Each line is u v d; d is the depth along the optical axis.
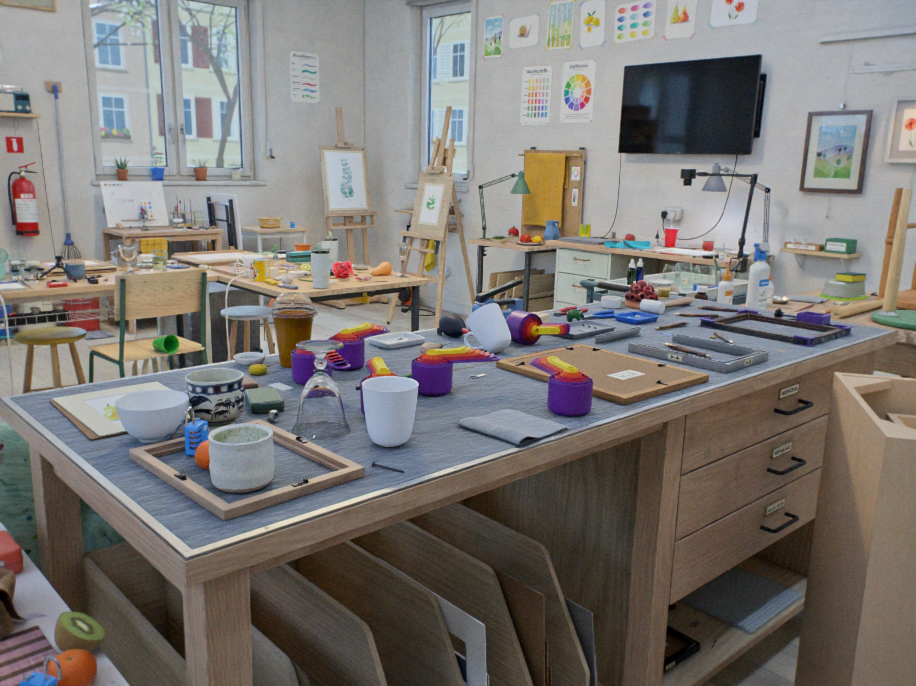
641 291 2.414
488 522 1.754
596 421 1.366
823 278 4.649
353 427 1.303
